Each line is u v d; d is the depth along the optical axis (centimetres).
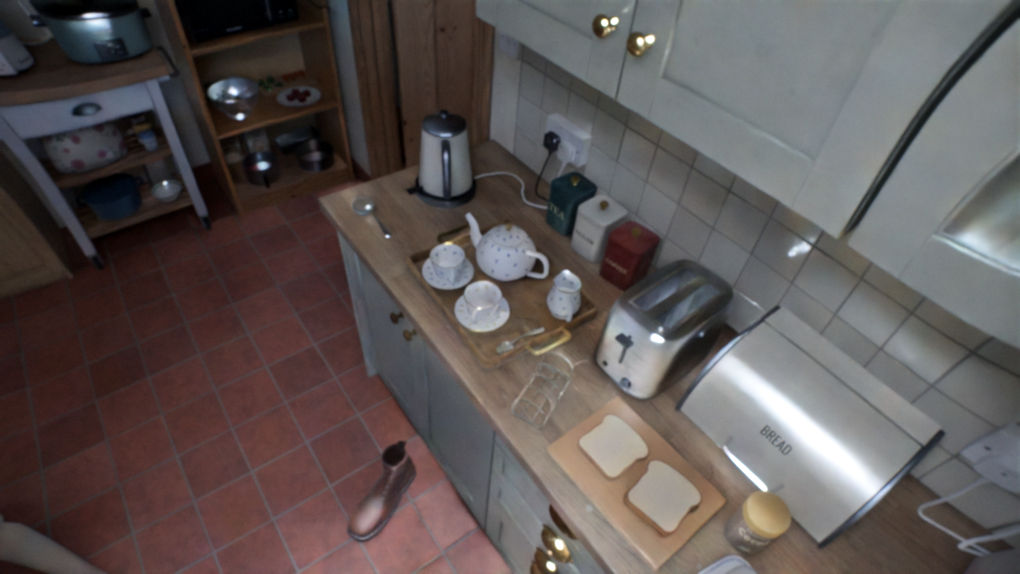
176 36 225.2
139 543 175.9
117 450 197.2
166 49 256.1
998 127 51.3
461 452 160.6
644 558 93.5
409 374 171.1
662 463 102.2
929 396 98.0
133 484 189.2
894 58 54.9
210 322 240.3
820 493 94.6
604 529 97.8
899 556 96.4
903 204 59.7
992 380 89.1
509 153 178.6
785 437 98.9
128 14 208.9
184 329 236.8
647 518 95.2
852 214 65.2
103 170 235.8
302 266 266.2
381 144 278.1
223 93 268.1
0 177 220.0
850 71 59.4
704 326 107.7
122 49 212.2
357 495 191.5
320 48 268.1
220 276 259.2
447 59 264.5
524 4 97.5
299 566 174.6
